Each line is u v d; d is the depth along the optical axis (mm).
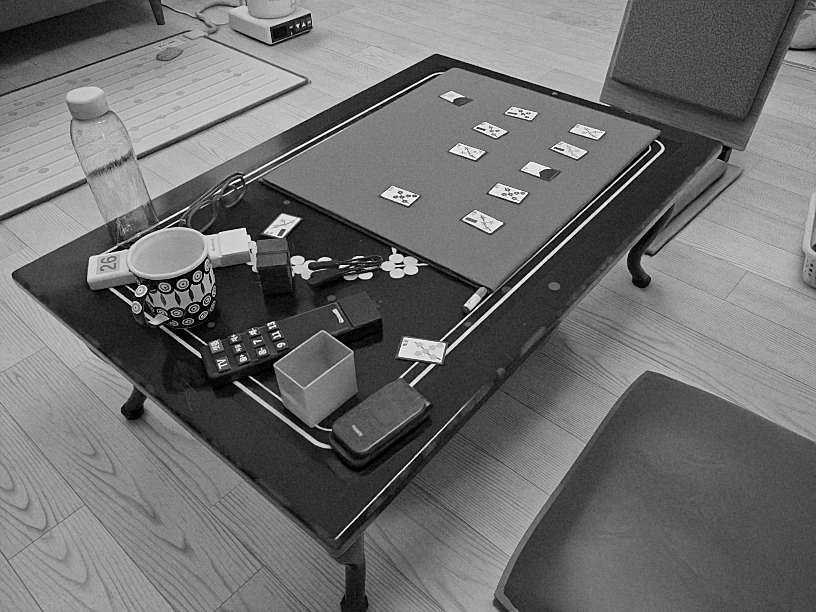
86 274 852
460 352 740
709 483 893
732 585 791
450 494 947
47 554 891
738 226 1400
